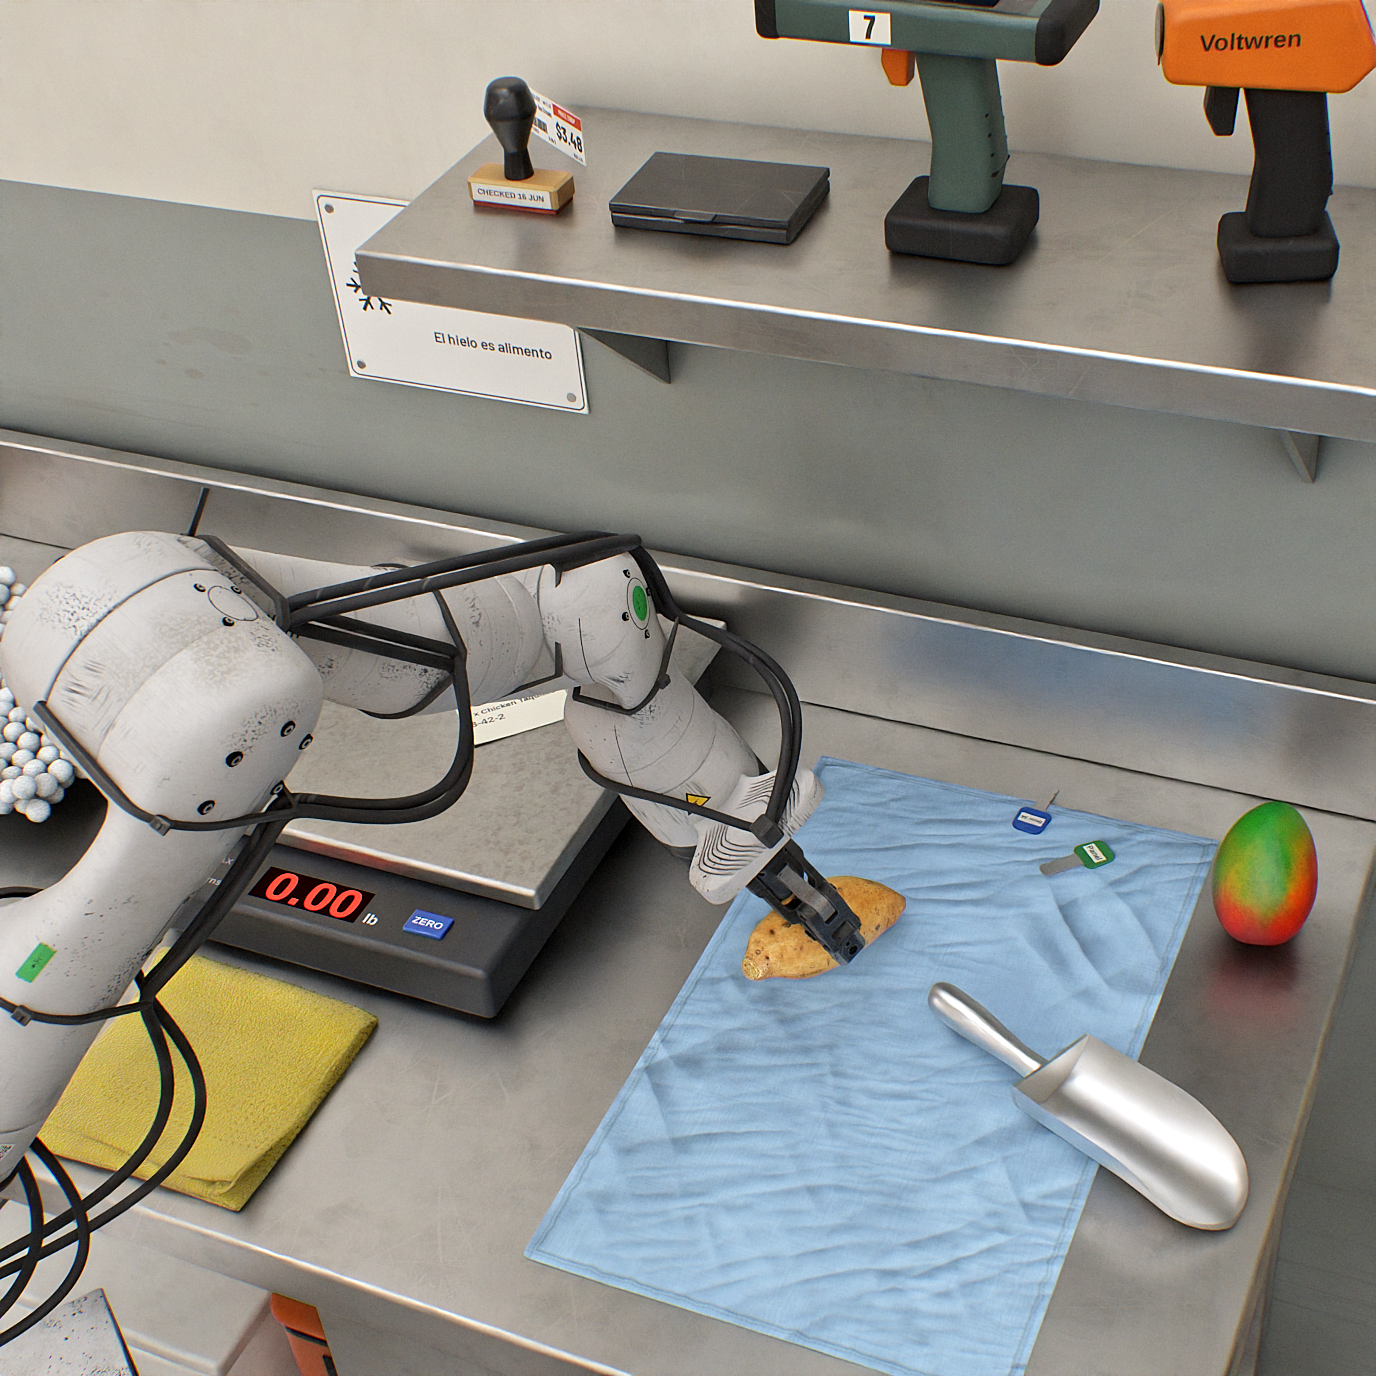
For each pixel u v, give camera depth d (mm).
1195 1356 1109
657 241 1212
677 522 1559
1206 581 1400
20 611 794
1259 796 1440
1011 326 1103
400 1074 1308
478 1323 1162
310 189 1511
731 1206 1207
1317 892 1366
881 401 1420
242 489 1670
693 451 1512
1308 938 1335
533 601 1030
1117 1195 1193
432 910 1347
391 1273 1192
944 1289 1153
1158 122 1223
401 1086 1300
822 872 1417
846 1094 1266
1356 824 1413
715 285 1165
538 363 1518
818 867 1421
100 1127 1279
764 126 1324
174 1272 1813
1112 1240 1170
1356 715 1367
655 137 1325
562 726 1447
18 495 1788
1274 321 1085
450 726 1457
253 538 1699
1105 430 1362
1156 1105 1223
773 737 1533
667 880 1424
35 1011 832
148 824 788
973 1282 1155
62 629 786
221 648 784
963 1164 1218
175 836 798
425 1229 1214
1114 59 1212
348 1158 1259
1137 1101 1229
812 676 1541
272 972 1387
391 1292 1182
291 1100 1285
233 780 795
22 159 1608
